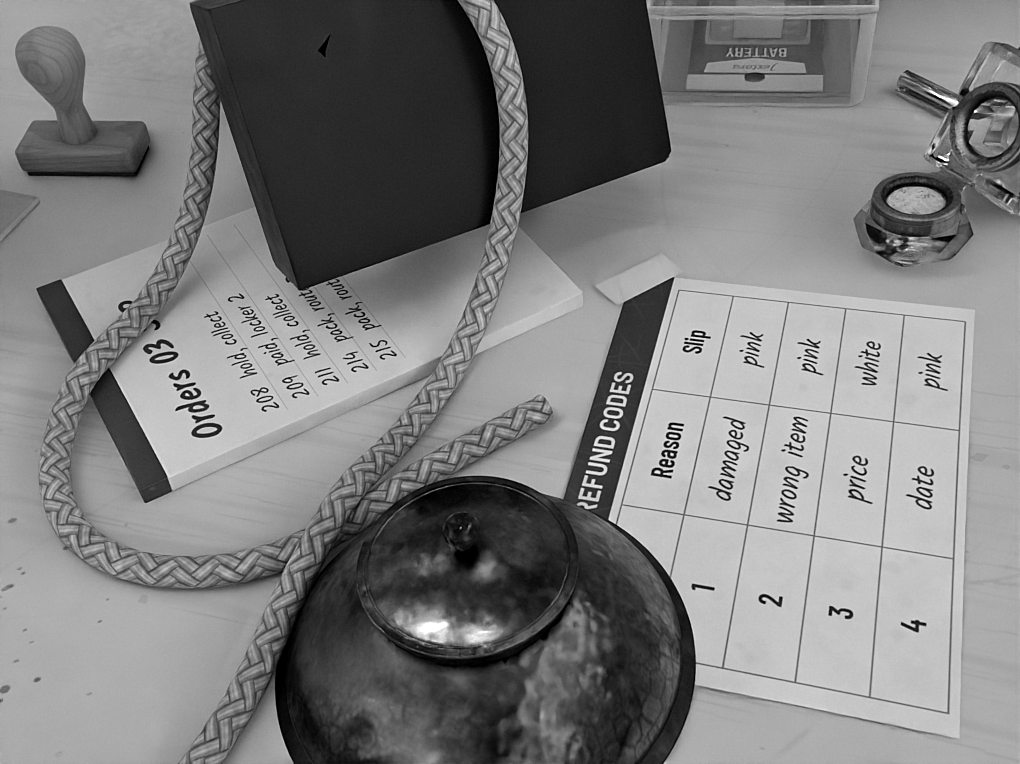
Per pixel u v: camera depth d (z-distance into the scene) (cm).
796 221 63.2
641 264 61.8
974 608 47.5
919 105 68.6
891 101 69.3
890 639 46.7
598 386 56.5
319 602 46.7
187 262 60.9
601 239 63.5
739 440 53.7
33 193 69.7
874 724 44.6
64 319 61.1
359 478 51.1
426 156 55.8
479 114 56.1
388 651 42.9
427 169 56.0
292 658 46.7
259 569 50.1
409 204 56.1
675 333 58.4
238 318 60.3
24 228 67.6
